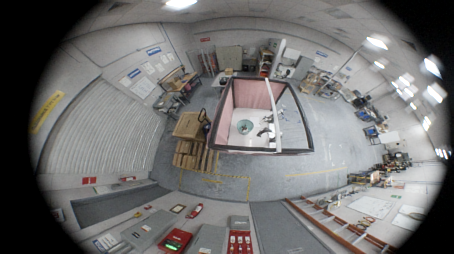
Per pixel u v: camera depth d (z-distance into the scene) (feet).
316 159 6.840
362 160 6.011
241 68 13.139
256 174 6.512
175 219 1.996
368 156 6.098
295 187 5.783
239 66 12.611
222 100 2.562
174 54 5.840
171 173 6.274
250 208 4.360
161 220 1.527
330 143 7.552
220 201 5.141
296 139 7.859
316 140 7.770
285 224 2.344
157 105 6.388
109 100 2.105
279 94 4.298
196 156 7.141
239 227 2.290
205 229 1.800
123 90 2.817
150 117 6.175
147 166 5.707
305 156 7.052
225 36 7.047
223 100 2.600
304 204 4.038
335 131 8.289
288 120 8.852
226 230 2.100
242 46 8.981
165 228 1.242
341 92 8.873
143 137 5.567
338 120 9.184
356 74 6.655
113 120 2.700
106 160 2.064
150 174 5.956
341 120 9.224
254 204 4.968
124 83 2.734
